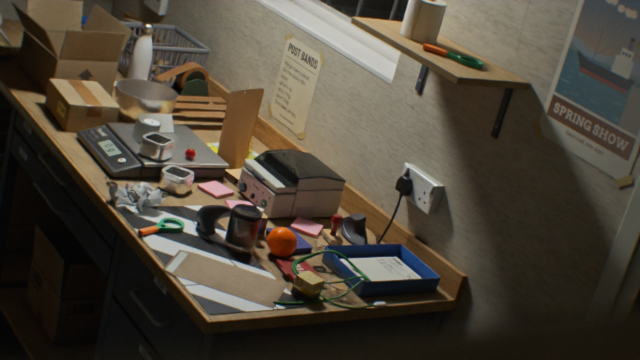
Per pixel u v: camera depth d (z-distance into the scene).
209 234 2.735
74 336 3.467
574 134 2.489
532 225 2.597
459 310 2.804
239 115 3.207
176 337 2.545
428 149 2.905
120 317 2.794
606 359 0.158
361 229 2.976
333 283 2.631
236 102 3.186
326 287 2.671
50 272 3.444
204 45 3.884
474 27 2.761
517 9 2.638
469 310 2.774
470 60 2.636
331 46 3.261
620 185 2.378
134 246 2.658
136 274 2.716
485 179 2.729
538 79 2.582
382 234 2.946
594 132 2.440
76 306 3.420
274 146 3.477
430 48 2.621
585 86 2.461
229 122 3.182
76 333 3.466
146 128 3.101
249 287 2.558
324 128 3.289
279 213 2.974
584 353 0.158
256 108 3.267
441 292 2.813
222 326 2.391
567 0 2.506
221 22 3.788
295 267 2.683
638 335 0.168
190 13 3.970
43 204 3.929
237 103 3.192
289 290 2.605
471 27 2.770
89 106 3.186
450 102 2.835
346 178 3.199
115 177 2.968
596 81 2.435
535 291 2.588
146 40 3.533
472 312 2.764
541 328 0.163
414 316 2.811
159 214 2.813
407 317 2.798
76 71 3.435
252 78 3.621
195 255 2.643
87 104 3.191
